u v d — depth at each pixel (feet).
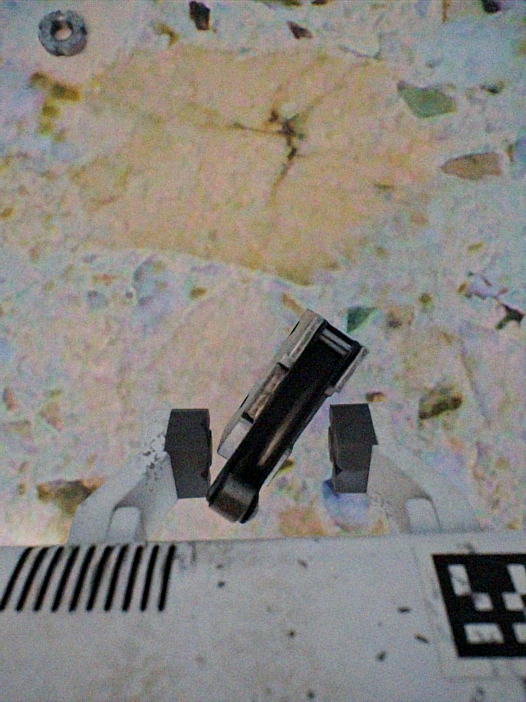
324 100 1.095
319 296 1.034
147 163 1.070
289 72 1.104
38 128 1.079
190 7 1.123
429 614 0.290
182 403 1.001
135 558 0.322
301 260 1.044
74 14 1.087
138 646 0.281
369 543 0.328
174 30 1.115
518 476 0.988
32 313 1.023
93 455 0.985
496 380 1.014
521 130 1.090
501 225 1.060
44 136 1.076
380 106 1.095
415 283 1.040
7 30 1.110
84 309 1.025
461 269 1.045
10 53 1.103
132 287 1.032
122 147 1.075
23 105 1.086
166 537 0.965
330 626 0.287
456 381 1.013
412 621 0.287
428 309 1.033
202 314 1.026
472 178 1.074
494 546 0.321
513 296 1.039
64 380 1.004
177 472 0.446
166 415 0.464
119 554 0.325
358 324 1.027
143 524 0.387
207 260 1.042
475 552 0.318
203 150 1.076
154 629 0.288
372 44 1.115
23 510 0.969
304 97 1.096
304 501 0.977
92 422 0.993
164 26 1.116
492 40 1.120
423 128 1.089
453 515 0.369
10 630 0.290
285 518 0.972
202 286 1.034
